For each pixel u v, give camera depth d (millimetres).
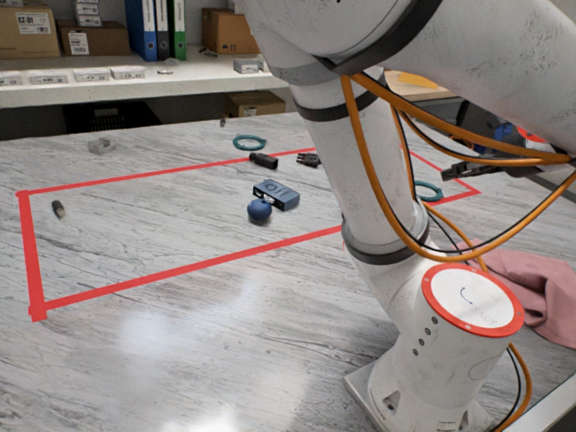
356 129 290
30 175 983
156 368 596
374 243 519
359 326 709
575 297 840
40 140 1137
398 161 450
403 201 482
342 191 467
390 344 684
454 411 505
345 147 410
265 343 656
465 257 426
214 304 712
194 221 907
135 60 1733
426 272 496
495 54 236
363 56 238
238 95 2031
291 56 336
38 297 677
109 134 1219
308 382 606
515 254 929
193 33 2093
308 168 1189
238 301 724
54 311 658
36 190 933
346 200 476
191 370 600
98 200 930
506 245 976
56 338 617
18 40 1531
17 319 637
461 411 509
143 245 819
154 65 1704
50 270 732
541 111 287
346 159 422
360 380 601
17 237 794
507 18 225
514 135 643
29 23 1522
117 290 711
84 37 1657
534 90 266
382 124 405
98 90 1441
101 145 1095
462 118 3461
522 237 1014
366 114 387
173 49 1783
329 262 844
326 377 617
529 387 519
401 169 460
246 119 1450
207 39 2036
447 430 513
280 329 683
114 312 671
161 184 1019
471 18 216
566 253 978
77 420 521
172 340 639
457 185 1212
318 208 1013
